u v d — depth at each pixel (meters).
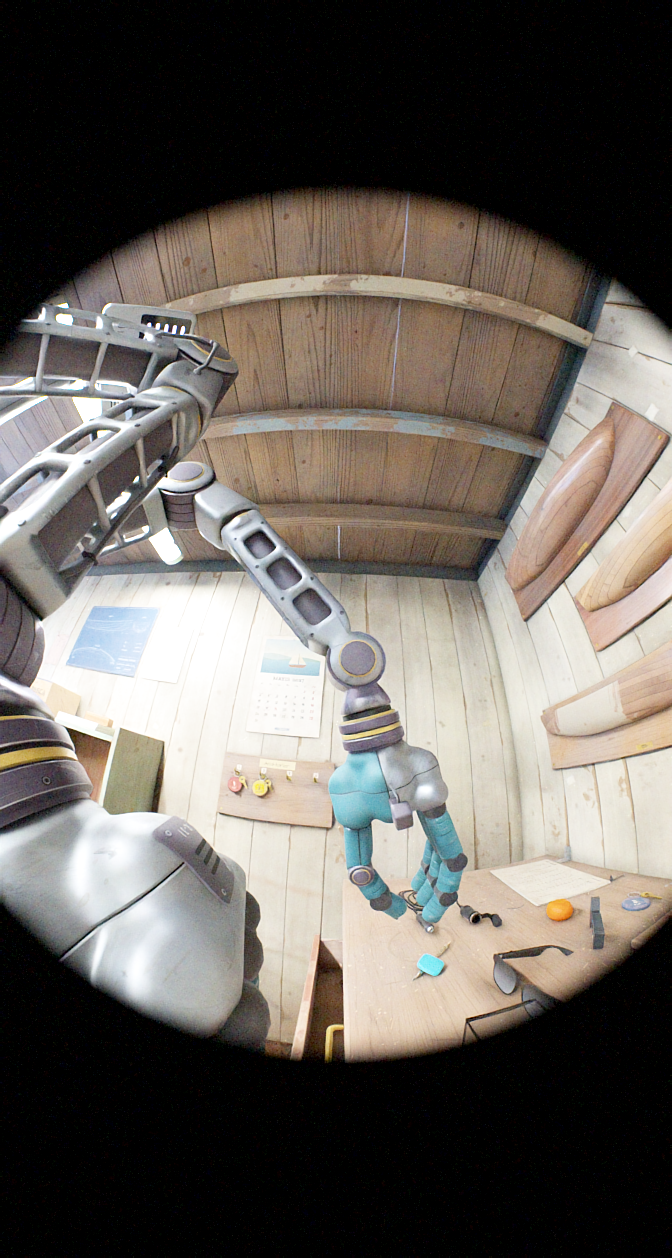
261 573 0.371
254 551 0.396
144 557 1.533
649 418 0.325
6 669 0.083
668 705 0.335
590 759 0.544
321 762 0.943
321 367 0.704
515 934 0.256
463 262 0.359
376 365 0.691
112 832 0.063
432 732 1.017
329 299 0.505
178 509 0.411
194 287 0.423
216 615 1.312
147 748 0.852
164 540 1.150
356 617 1.309
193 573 1.471
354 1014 0.137
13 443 0.693
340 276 0.393
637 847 0.318
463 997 0.145
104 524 0.164
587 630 0.642
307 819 0.829
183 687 1.109
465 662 1.181
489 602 1.297
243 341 0.609
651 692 0.359
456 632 1.266
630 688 0.407
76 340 0.127
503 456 0.923
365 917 0.395
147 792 0.808
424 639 1.245
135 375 0.210
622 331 0.280
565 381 0.591
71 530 0.129
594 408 0.486
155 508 0.388
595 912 0.202
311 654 1.197
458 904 0.398
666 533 0.327
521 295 0.400
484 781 0.900
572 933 0.203
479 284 0.407
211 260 0.358
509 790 0.871
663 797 0.303
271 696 1.091
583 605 0.616
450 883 0.233
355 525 1.185
